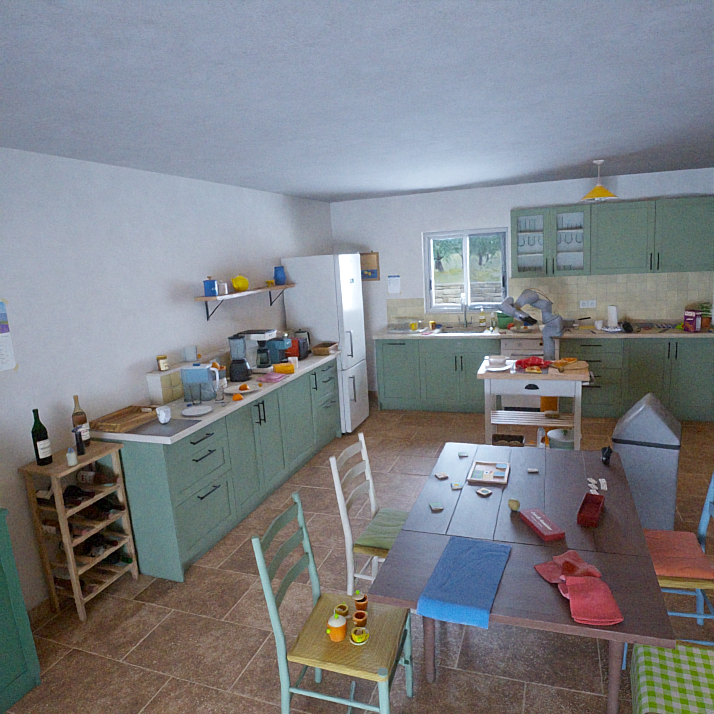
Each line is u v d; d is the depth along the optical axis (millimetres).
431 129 2947
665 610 1526
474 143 3413
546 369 4059
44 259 2871
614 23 1605
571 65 1985
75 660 2495
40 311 2852
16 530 2714
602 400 5444
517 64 1949
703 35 1720
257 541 1810
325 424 5104
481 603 1619
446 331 6312
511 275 5733
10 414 2688
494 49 1786
